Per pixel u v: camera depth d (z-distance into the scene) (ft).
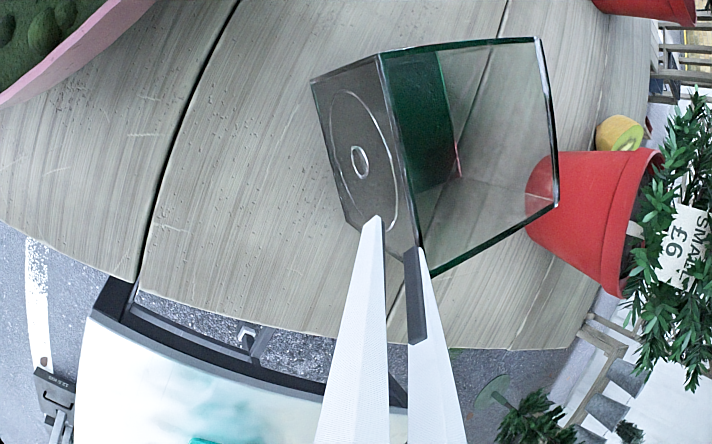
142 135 0.438
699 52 3.499
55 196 0.381
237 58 0.476
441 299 0.739
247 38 0.475
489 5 0.643
